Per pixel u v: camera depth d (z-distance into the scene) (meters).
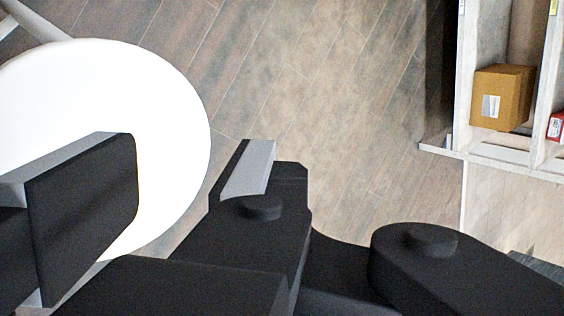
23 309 1.106
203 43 1.228
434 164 2.298
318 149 1.668
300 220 0.051
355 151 1.823
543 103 1.634
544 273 2.933
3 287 0.059
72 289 1.177
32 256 0.065
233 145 1.397
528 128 2.119
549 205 3.884
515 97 1.817
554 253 4.476
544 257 4.264
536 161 1.753
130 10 1.074
